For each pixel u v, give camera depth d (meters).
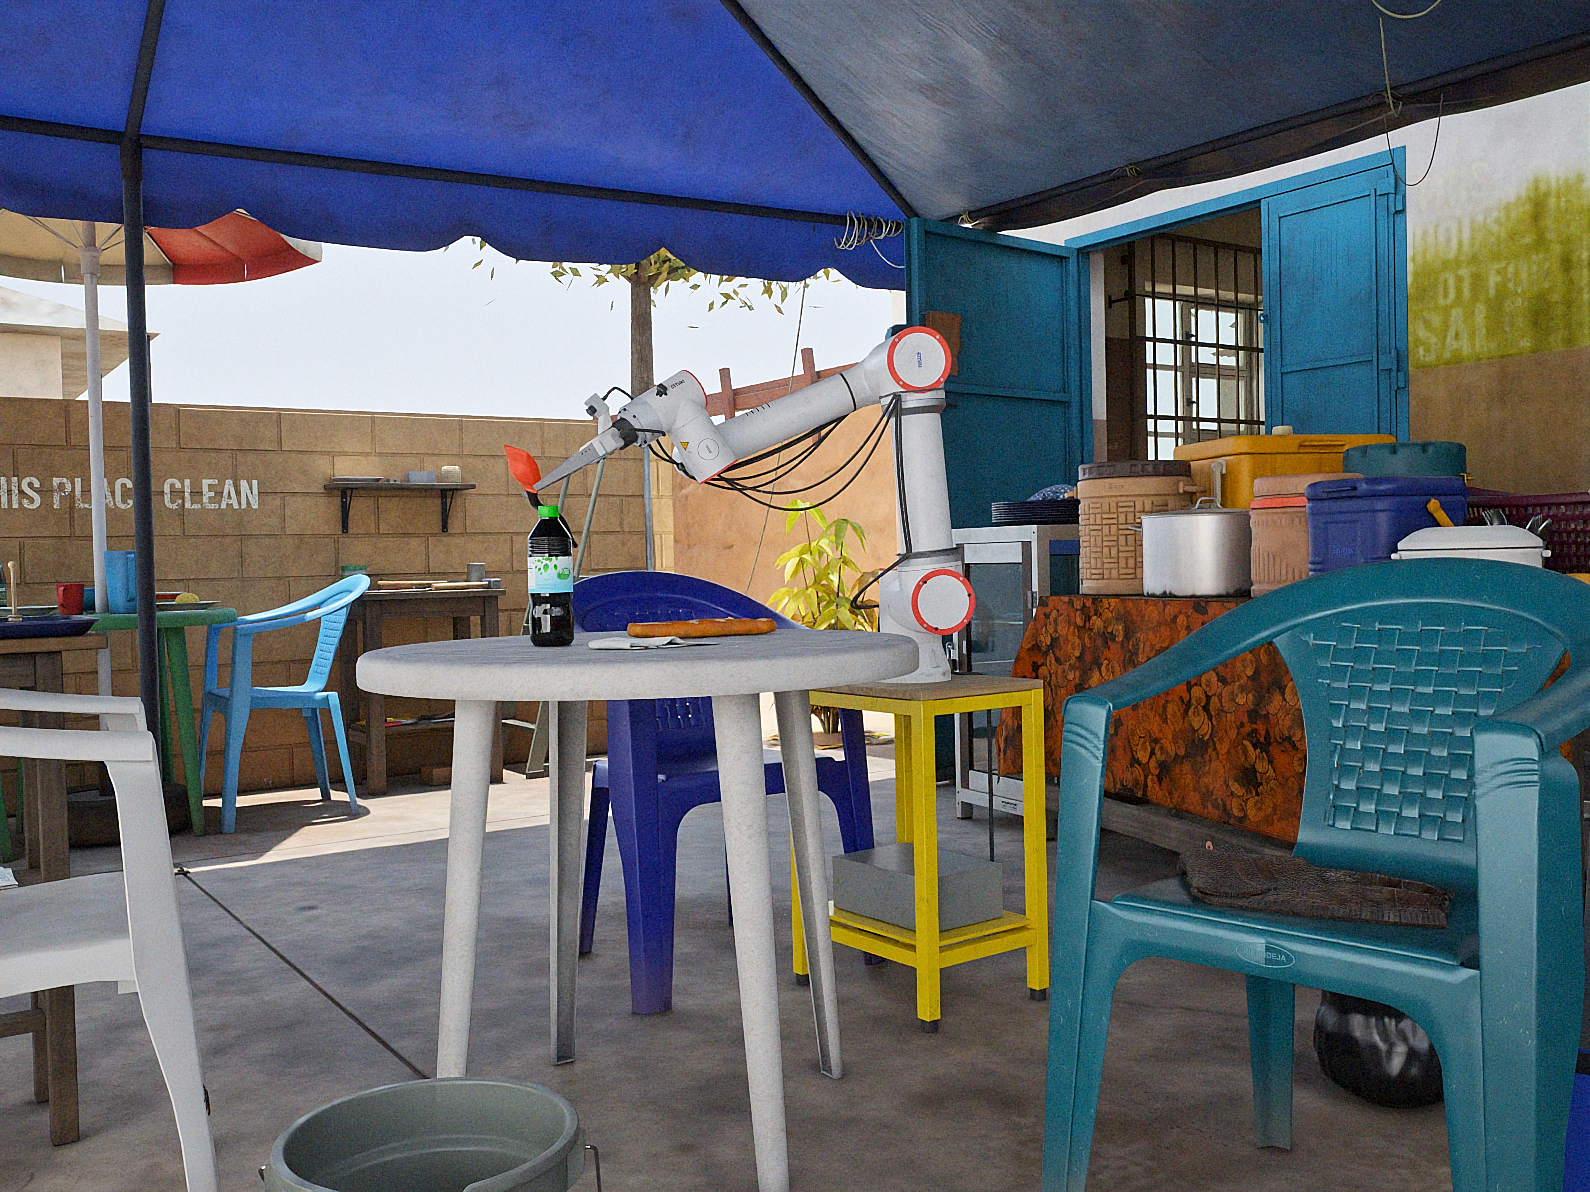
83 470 4.976
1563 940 1.334
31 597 4.889
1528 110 4.092
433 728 5.697
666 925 2.621
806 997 2.661
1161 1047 2.348
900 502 2.456
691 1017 2.559
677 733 3.047
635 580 3.126
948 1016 2.532
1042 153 4.451
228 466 5.248
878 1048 2.375
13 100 3.658
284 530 5.368
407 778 5.554
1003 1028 2.461
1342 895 1.570
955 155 4.570
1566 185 4.009
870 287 5.340
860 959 2.904
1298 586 1.936
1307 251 4.713
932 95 4.197
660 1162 1.944
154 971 1.492
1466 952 1.402
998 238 5.265
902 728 2.883
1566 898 1.337
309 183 4.171
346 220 4.250
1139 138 4.282
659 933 2.608
